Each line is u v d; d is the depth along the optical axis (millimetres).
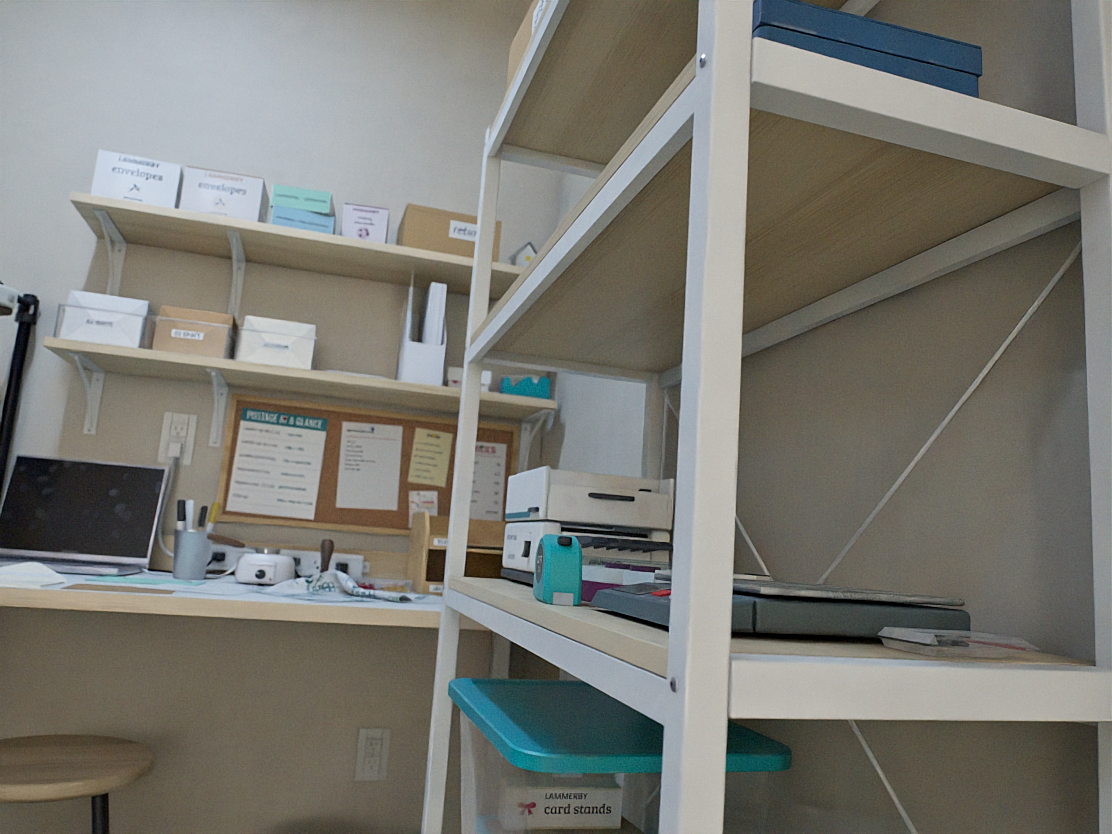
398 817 1815
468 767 1872
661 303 920
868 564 781
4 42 1799
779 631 519
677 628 415
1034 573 598
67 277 1773
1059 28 631
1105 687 471
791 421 941
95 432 1745
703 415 422
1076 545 567
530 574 995
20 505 1609
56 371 1741
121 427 1763
